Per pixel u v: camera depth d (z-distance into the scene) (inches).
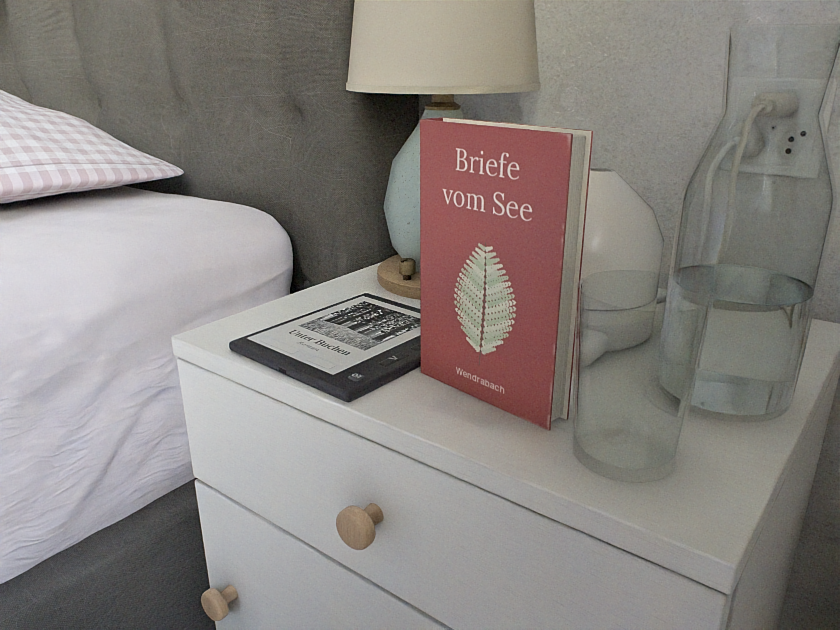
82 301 23.45
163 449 27.21
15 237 25.06
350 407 18.31
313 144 29.65
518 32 22.89
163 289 25.90
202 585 28.21
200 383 22.68
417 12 21.89
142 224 27.37
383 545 19.10
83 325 23.55
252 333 22.27
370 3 22.81
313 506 20.68
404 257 27.08
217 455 23.39
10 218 28.07
